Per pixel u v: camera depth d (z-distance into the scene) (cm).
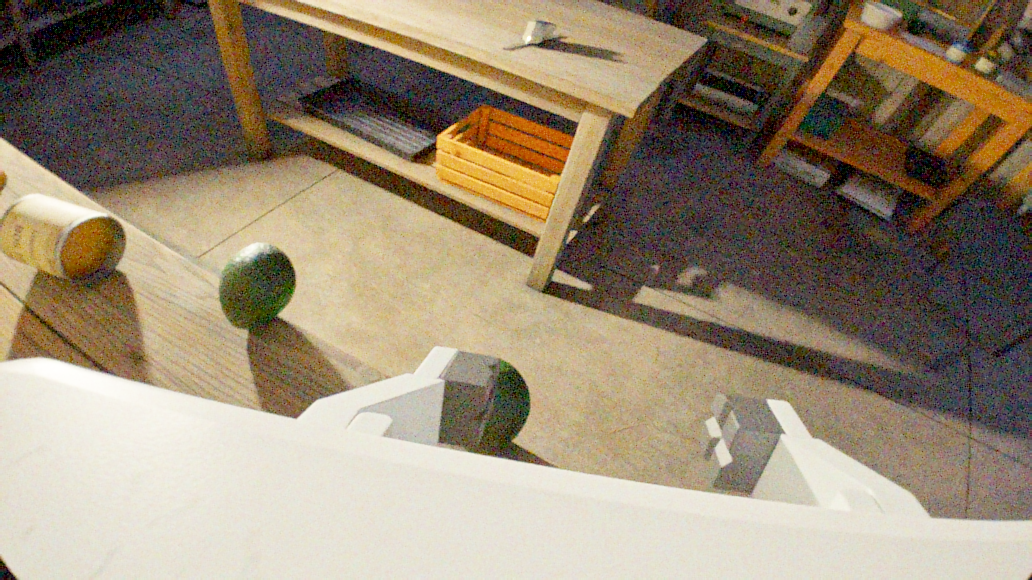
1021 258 156.3
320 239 172.2
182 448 5.8
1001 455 154.7
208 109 212.0
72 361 45.2
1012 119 176.8
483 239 184.2
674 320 172.6
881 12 176.0
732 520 5.8
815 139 230.7
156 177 179.9
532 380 148.7
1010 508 140.9
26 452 5.1
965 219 164.9
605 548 5.2
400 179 199.3
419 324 155.6
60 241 45.0
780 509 6.1
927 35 196.4
